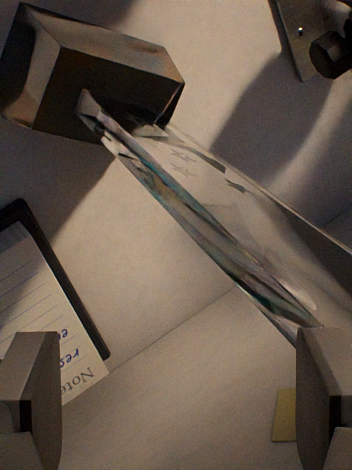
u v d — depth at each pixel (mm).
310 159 628
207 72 562
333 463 105
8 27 495
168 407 593
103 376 592
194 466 558
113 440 589
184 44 547
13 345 167
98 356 584
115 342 619
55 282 545
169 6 532
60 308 555
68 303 556
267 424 562
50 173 543
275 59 581
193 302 635
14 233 530
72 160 546
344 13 538
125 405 605
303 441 172
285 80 591
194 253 617
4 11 490
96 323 605
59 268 564
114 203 572
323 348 163
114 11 518
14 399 143
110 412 605
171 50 545
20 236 526
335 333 171
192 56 553
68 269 578
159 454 571
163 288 618
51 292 547
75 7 507
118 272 596
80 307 584
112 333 615
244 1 553
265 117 596
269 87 588
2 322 541
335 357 159
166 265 611
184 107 566
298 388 177
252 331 614
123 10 520
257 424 564
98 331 600
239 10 554
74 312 561
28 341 169
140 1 523
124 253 592
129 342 625
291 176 627
